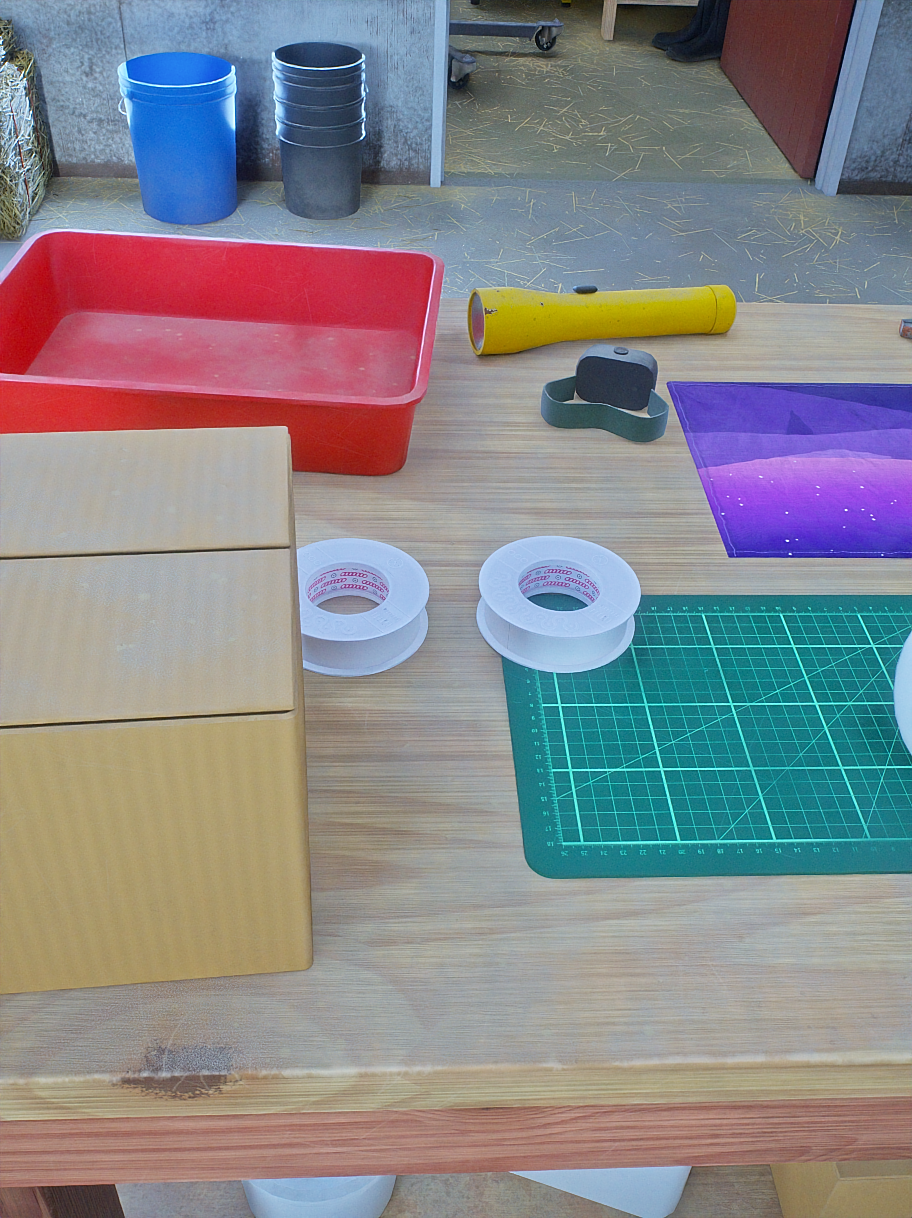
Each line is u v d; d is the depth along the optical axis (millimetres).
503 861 606
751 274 3208
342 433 835
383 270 1003
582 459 894
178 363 971
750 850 614
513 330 982
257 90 3399
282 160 3321
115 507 534
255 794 470
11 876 484
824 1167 1006
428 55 3361
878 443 926
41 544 512
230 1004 538
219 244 998
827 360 1029
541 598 763
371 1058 521
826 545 822
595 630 698
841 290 3154
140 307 1030
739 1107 578
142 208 3378
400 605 712
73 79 3356
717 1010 546
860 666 726
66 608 481
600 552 756
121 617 478
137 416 835
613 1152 601
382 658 710
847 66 3473
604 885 597
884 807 640
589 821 625
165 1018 532
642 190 3638
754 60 4215
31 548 509
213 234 3262
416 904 584
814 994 555
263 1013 536
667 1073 530
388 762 654
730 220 3487
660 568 796
